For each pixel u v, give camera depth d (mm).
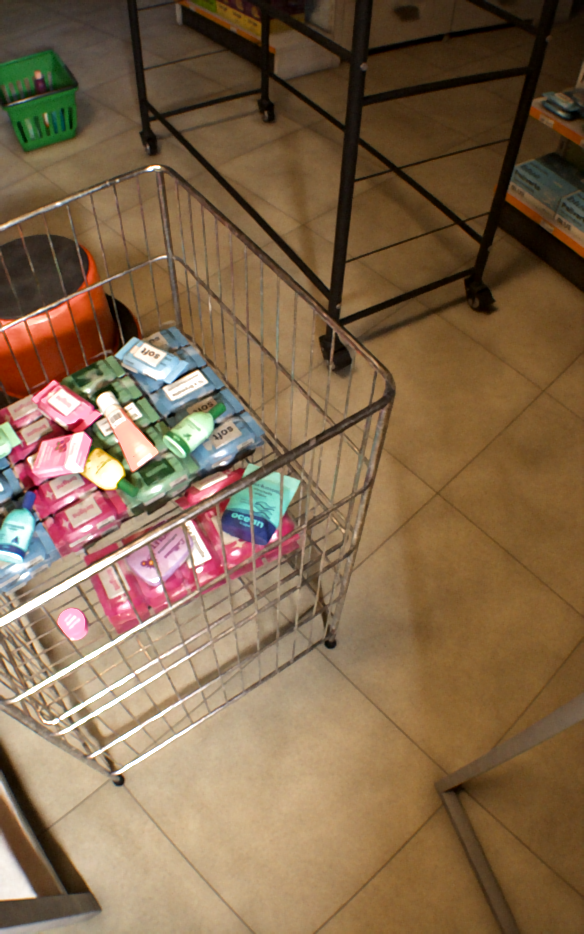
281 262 1940
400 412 1635
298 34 2593
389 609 1347
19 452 936
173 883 1036
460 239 2035
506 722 1214
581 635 1315
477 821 1107
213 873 1050
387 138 2379
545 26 1188
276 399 949
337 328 702
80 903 915
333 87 2617
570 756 1172
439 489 1512
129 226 2031
